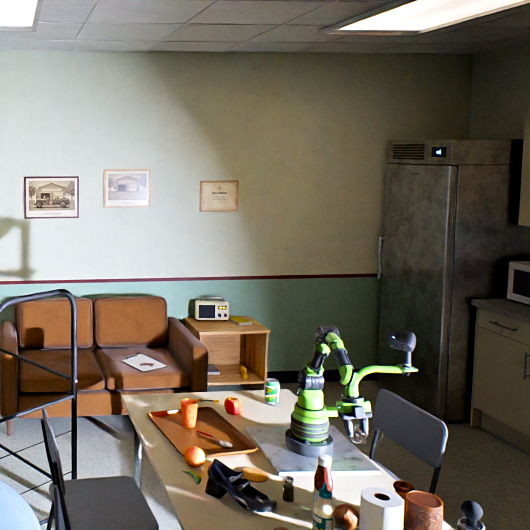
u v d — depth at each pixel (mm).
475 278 4317
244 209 5055
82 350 4740
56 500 2030
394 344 2414
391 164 4878
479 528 1711
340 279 5171
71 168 4919
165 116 4939
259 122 5001
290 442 2461
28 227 4934
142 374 4251
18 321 4737
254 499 2096
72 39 4349
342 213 5122
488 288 4331
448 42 4540
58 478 2396
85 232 4972
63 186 4908
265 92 4983
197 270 5071
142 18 3664
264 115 4999
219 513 2072
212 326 4826
